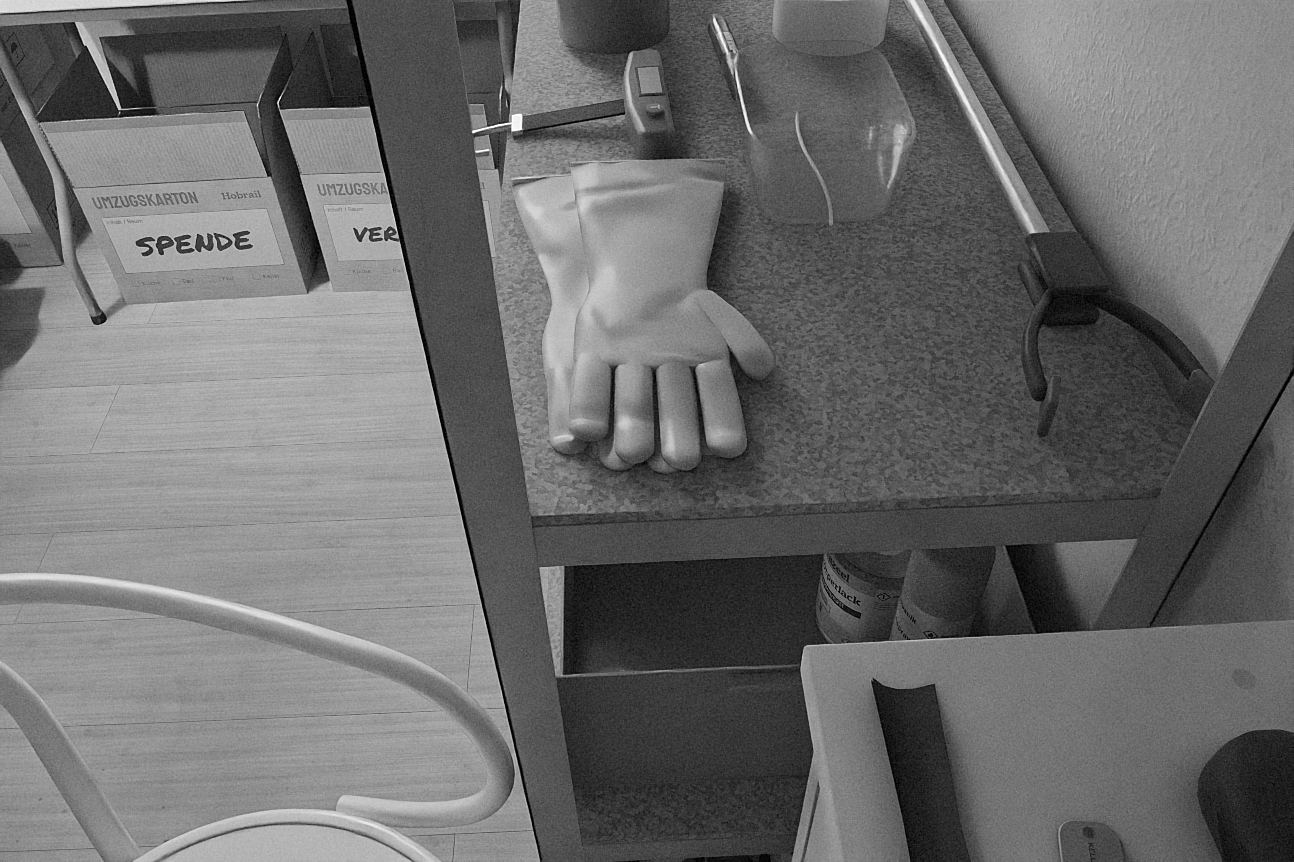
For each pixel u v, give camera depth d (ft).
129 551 5.951
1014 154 2.553
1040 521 1.843
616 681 2.446
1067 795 1.348
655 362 1.971
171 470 6.387
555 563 1.874
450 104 1.230
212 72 7.458
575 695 2.483
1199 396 1.863
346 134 6.621
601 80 2.865
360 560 5.868
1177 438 1.875
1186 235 2.009
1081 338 2.071
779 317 2.138
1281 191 1.709
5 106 7.204
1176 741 1.396
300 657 5.433
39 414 6.765
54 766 2.920
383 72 1.199
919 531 1.850
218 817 4.834
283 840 3.214
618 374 1.959
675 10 3.166
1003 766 1.379
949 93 2.771
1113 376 1.993
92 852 4.727
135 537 6.023
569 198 2.431
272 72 6.866
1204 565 1.998
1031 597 2.894
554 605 3.244
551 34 3.072
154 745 5.098
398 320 7.342
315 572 5.817
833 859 1.343
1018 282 2.201
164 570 5.850
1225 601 1.930
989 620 2.781
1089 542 2.507
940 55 2.783
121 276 7.367
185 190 6.910
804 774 2.823
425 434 6.550
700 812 2.768
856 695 1.458
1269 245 1.749
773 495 1.805
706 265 2.198
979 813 1.335
